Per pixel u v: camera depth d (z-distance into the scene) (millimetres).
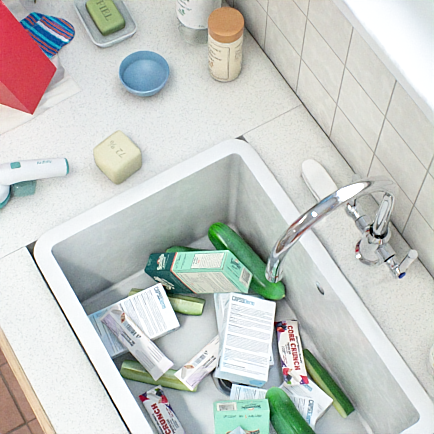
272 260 1377
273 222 1684
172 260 1757
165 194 1671
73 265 1696
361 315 1548
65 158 1639
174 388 1756
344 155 1689
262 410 1589
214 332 1809
